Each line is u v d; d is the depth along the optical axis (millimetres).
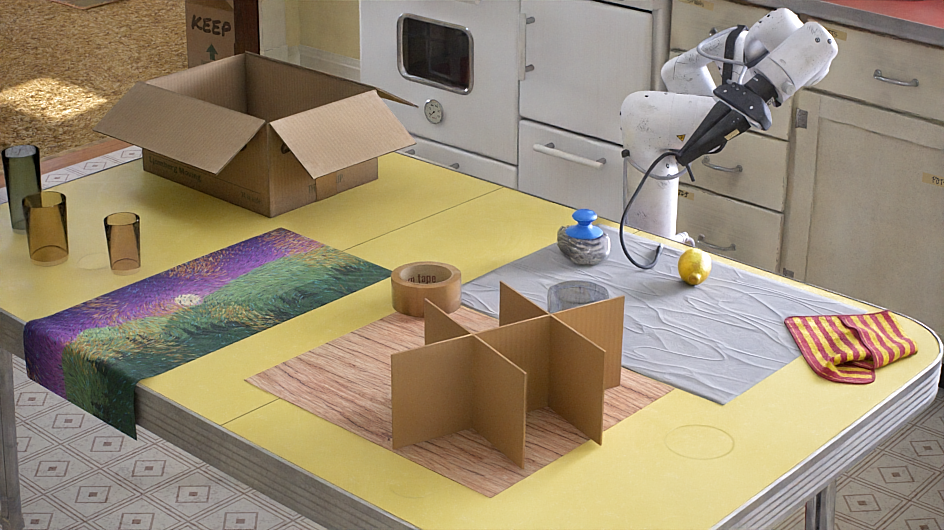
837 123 3653
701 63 2921
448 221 2707
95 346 2263
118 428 2215
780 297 2432
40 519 3218
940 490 3334
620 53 3938
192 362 2225
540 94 4159
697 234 4028
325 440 2029
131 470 3407
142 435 3548
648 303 2409
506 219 2717
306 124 2686
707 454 2000
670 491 1919
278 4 5626
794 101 3729
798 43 2538
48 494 3308
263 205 2716
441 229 2675
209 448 2087
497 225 2692
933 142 3485
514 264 2540
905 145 3546
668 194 2716
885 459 3459
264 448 2007
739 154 3863
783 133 3756
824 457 2022
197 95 2976
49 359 2294
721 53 2874
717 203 3955
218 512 3260
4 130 5510
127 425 2195
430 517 1866
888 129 3555
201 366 2214
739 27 2877
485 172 4382
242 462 2041
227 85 3024
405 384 1978
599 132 4064
